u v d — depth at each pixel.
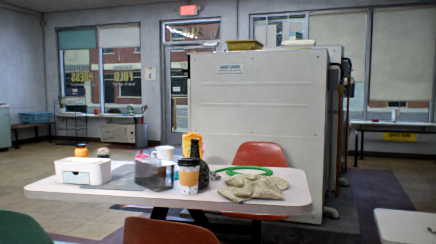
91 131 7.221
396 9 5.301
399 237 1.595
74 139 7.370
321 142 2.283
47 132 7.561
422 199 3.443
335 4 5.542
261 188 1.325
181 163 1.366
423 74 5.304
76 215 3.012
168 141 6.848
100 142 7.125
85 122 7.245
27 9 6.949
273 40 6.047
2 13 6.457
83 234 2.619
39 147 6.524
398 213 1.901
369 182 4.067
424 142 5.343
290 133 2.340
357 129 5.343
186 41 6.460
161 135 6.780
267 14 5.950
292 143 2.342
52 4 6.623
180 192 1.417
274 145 2.296
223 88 2.454
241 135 2.445
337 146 2.907
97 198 1.391
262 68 2.356
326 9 5.665
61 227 2.752
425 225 1.734
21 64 6.883
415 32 5.283
